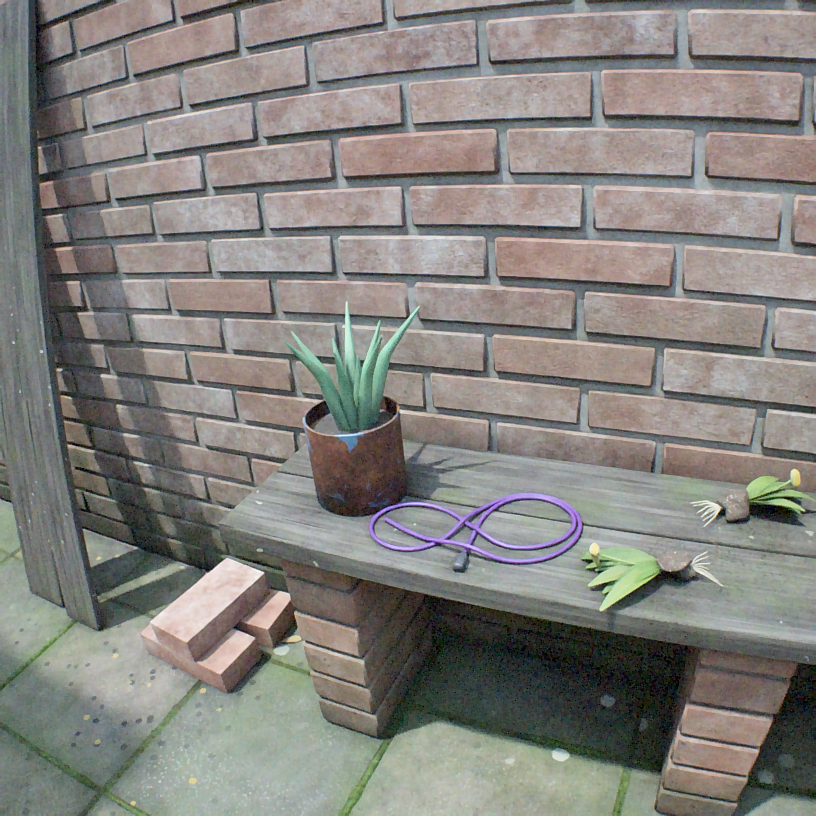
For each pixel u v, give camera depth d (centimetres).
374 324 102.3
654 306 82.3
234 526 88.4
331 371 109.3
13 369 128.0
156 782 98.9
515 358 94.2
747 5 61.9
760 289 75.6
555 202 81.7
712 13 63.5
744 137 68.6
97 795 96.2
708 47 65.5
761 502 77.8
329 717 108.4
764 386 80.4
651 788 91.2
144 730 109.3
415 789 96.5
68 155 112.7
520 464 96.7
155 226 111.9
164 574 151.4
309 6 82.2
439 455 101.2
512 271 88.4
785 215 70.8
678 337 82.7
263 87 90.7
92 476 156.0
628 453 93.5
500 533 82.3
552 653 117.4
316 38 84.6
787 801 84.2
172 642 118.3
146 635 124.4
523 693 112.6
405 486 91.9
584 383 92.2
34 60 101.4
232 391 121.6
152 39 94.0
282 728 109.4
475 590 74.6
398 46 80.5
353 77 85.1
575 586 72.0
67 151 112.4
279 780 99.4
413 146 85.9
